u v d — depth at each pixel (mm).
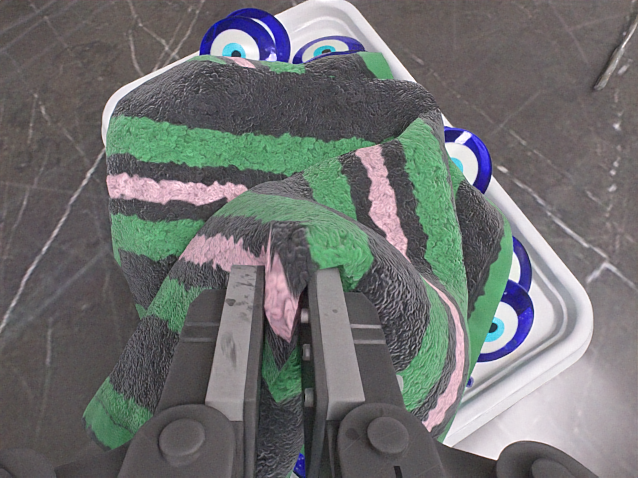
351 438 54
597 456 247
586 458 247
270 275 82
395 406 59
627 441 249
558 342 183
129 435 130
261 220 103
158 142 162
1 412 263
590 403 257
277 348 85
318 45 237
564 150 313
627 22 350
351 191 155
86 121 331
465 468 57
